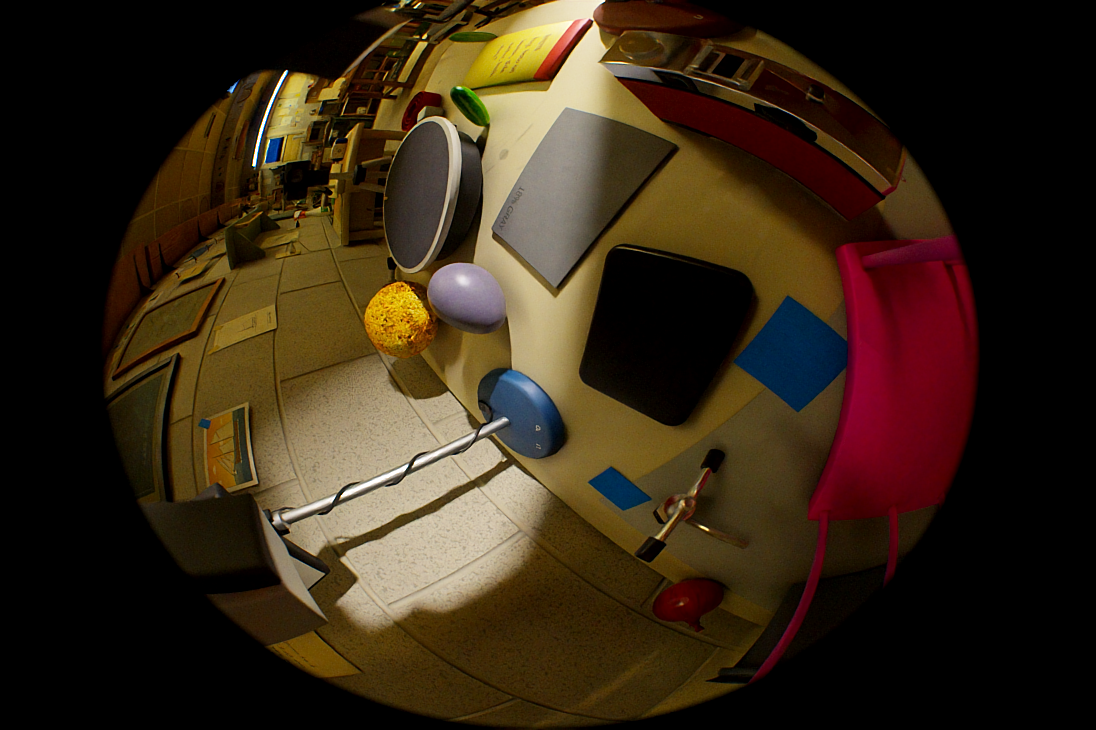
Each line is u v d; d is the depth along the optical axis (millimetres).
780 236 74
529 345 218
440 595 154
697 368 117
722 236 94
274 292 466
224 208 920
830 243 57
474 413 350
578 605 171
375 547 178
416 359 438
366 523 198
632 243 128
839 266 55
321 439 259
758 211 76
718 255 100
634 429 172
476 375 303
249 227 613
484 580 184
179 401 145
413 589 151
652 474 171
